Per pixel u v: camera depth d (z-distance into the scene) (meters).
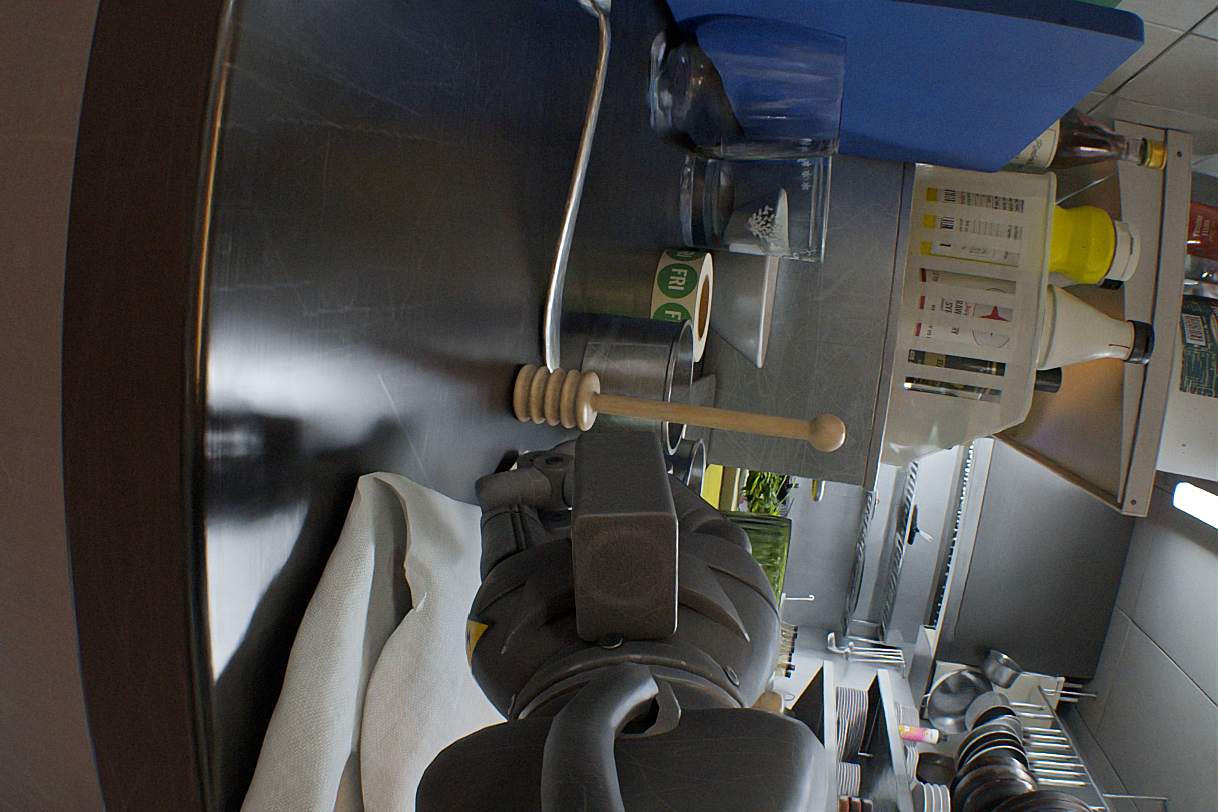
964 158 0.591
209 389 0.120
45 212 0.128
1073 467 1.032
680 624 0.116
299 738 0.135
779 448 0.718
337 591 0.151
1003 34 0.331
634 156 0.371
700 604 0.118
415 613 0.166
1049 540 3.155
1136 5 0.467
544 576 0.125
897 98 0.470
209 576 0.125
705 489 0.866
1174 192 0.717
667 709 0.081
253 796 0.132
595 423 0.342
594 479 0.112
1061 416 1.115
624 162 0.354
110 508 0.125
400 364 0.183
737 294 0.570
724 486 1.145
